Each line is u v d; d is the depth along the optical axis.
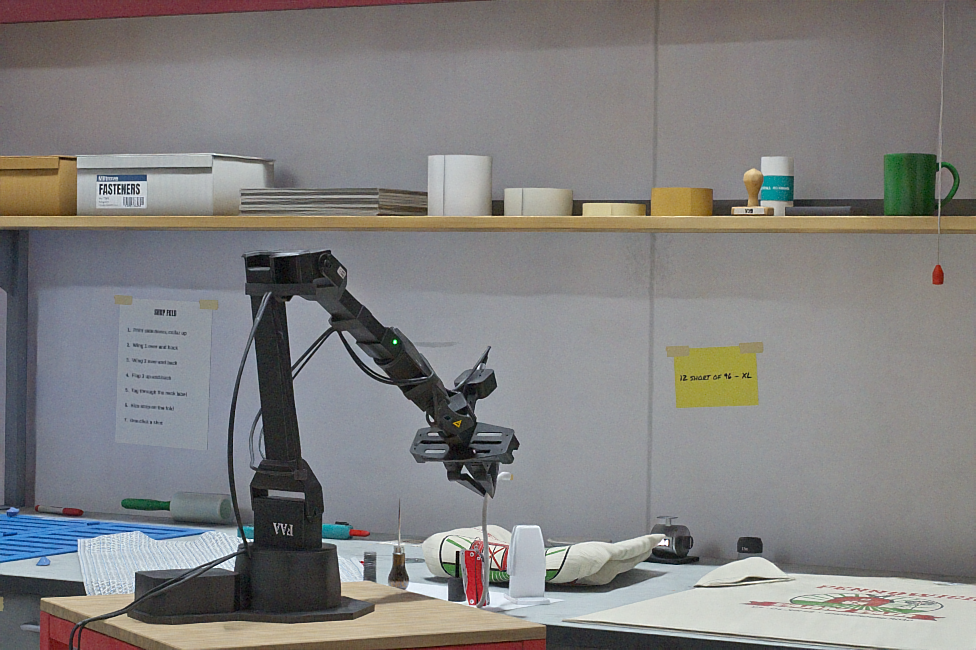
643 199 4.103
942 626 3.194
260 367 2.972
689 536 3.918
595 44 4.144
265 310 2.950
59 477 4.710
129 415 4.626
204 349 4.541
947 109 3.846
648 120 4.097
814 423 3.958
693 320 4.061
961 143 3.836
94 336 4.666
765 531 4.001
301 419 4.439
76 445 4.689
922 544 3.872
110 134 4.643
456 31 4.275
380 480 4.359
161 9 4.337
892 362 3.894
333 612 2.926
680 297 4.072
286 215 4.122
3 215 4.422
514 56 4.220
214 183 4.204
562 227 3.853
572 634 3.175
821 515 3.954
